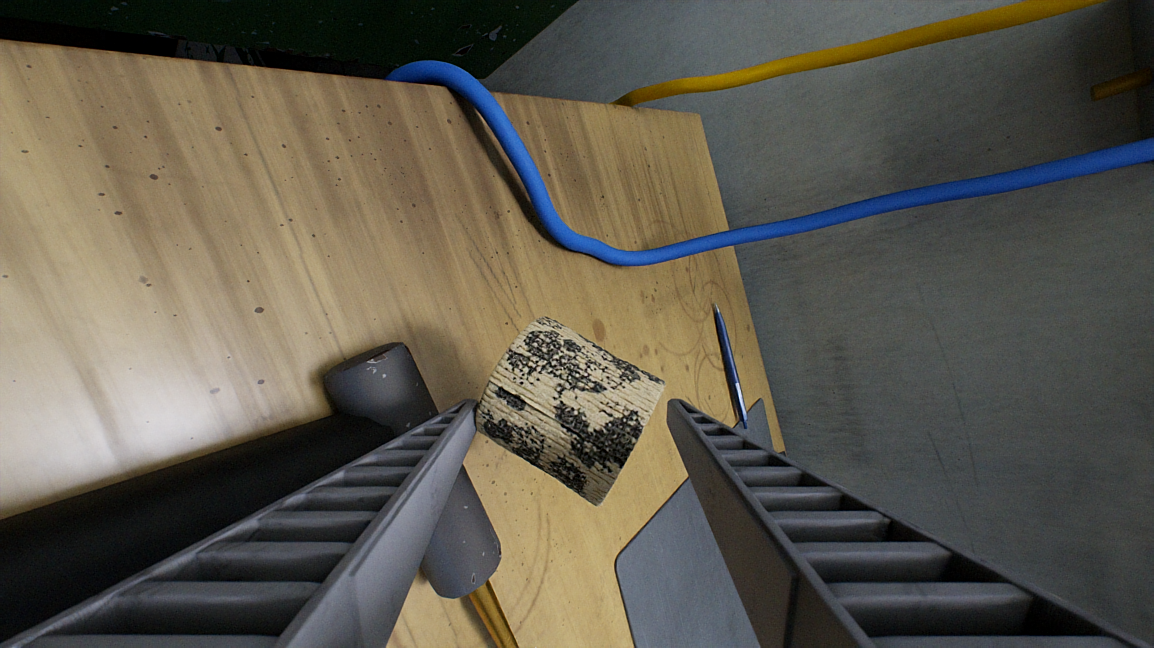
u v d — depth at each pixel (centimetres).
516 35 49.4
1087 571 47.4
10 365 12.2
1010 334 44.9
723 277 51.0
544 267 28.8
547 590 25.4
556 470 14.1
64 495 12.6
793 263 55.1
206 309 15.5
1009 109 40.0
